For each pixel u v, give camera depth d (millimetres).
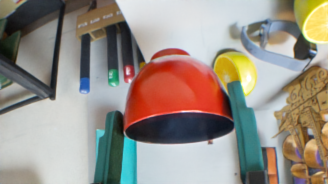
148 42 250
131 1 173
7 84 554
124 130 163
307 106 249
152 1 172
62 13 713
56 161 734
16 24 791
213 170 511
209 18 187
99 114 652
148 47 262
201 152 526
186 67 124
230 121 154
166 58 133
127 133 184
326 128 228
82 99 704
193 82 120
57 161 732
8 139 853
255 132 102
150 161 581
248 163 101
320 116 235
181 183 545
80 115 703
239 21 179
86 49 602
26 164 796
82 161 690
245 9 156
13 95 865
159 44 253
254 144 101
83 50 602
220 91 124
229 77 254
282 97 360
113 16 551
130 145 530
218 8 167
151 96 130
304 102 260
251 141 102
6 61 460
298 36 154
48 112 764
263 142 456
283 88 317
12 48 538
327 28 95
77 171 696
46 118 766
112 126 173
